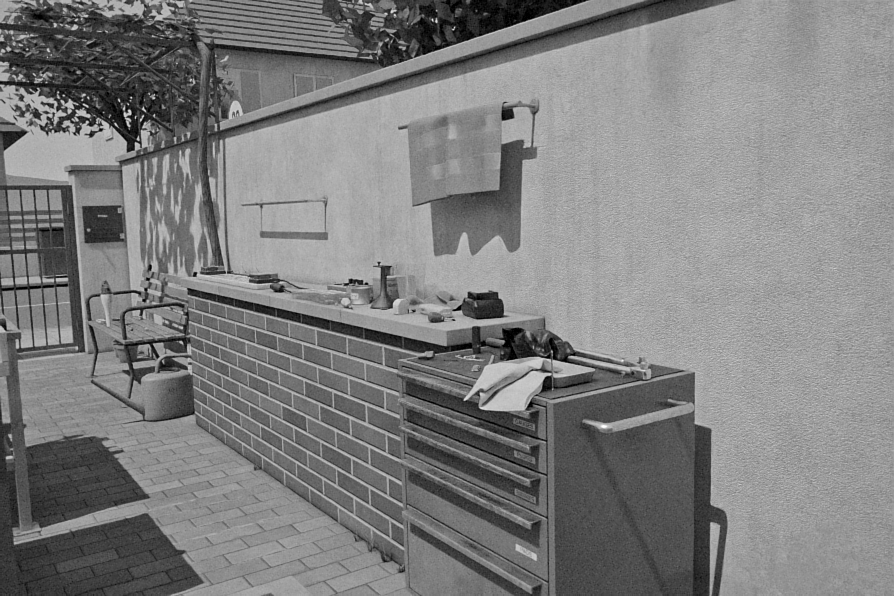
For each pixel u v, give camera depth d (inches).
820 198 65.23
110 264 273.37
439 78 109.33
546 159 92.58
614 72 82.70
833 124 63.79
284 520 119.04
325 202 142.01
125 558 107.24
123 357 251.84
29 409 193.77
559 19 87.14
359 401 108.08
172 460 149.96
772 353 70.15
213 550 109.04
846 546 65.95
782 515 70.71
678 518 73.23
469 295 96.56
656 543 71.66
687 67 75.04
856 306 63.51
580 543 65.91
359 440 109.10
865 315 62.97
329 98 136.11
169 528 117.18
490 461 69.27
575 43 87.04
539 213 94.43
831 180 64.33
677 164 76.98
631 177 82.00
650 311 81.42
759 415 71.79
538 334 81.63
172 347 237.96
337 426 114.60
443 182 105.13
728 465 75.06
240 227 180.15
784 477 70.21
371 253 129.82
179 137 209.53
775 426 70.52
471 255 106.64
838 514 66.30
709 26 72.64
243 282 144.76
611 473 67.45
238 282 146.71
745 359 72.50
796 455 69.05
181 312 226.55
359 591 96.09
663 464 71.37
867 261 62.47
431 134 104.81
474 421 71.80
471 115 97.75
